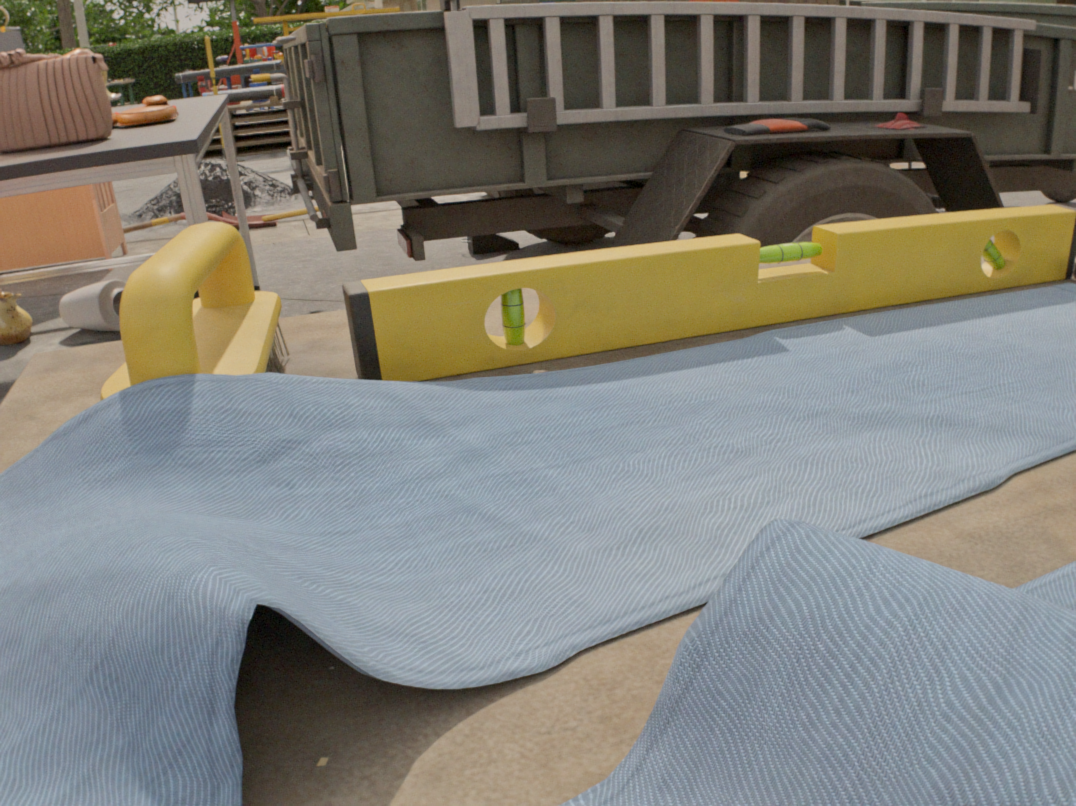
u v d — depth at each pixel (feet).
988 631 0.453
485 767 0.612
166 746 0.566
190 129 5.033
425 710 0.671
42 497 0.900
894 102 6.499
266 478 0.963
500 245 12.028
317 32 5.309
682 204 5.808
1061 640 0.433
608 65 5.783
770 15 5.946
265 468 0.973
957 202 6.964
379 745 0.636
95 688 0.599
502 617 0.765
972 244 1.560
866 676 0.467
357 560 0.851
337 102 5.635
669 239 5.785
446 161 6.033
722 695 0.529
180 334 1.008
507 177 6.211
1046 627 0.445
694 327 1.433
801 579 0.531
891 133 5.865
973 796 0.394
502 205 7.030
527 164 6.120
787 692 0.497
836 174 6.013
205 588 0.576
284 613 0.570
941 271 1.563
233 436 0.984
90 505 0.882
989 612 0.465
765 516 0.900
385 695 0.689
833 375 1.244
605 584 0.805
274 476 0.969
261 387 1.053
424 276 1.282
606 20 5.629
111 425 0.959
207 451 0.960
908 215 6.340
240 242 1.325
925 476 0.957
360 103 5.603
